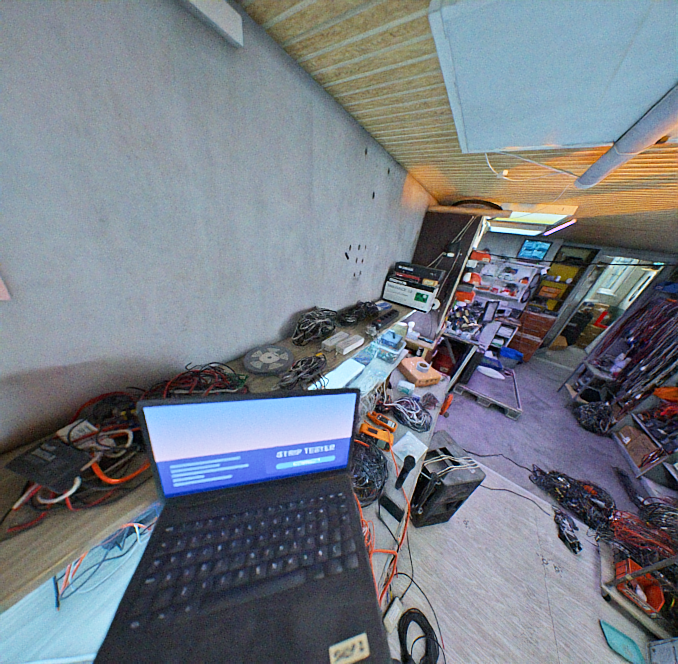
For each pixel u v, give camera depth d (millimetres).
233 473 369
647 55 349
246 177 561
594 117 509
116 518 334
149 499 364
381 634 275
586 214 1638
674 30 309
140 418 299
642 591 1241
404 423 1341
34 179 320
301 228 778
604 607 1268
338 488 424
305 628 271
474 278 1888
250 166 559
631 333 2624
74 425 402
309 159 698
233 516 361
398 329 1582
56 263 364
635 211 1374
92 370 453
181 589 284
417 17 402
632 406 2430
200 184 486
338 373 1186
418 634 1087
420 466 1115
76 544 304
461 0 310
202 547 322
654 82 395
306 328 848
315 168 731
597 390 2932
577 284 3689
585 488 1868
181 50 390
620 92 428
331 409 380
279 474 397
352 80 593
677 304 2233
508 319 3672
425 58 489
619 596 1252
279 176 635
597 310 5364
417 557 1354
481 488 1808
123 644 244
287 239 745
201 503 371
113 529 332
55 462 340
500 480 1896
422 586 1242
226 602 280
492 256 3917
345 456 427
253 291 710
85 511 337
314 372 703
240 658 246
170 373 588
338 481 436
